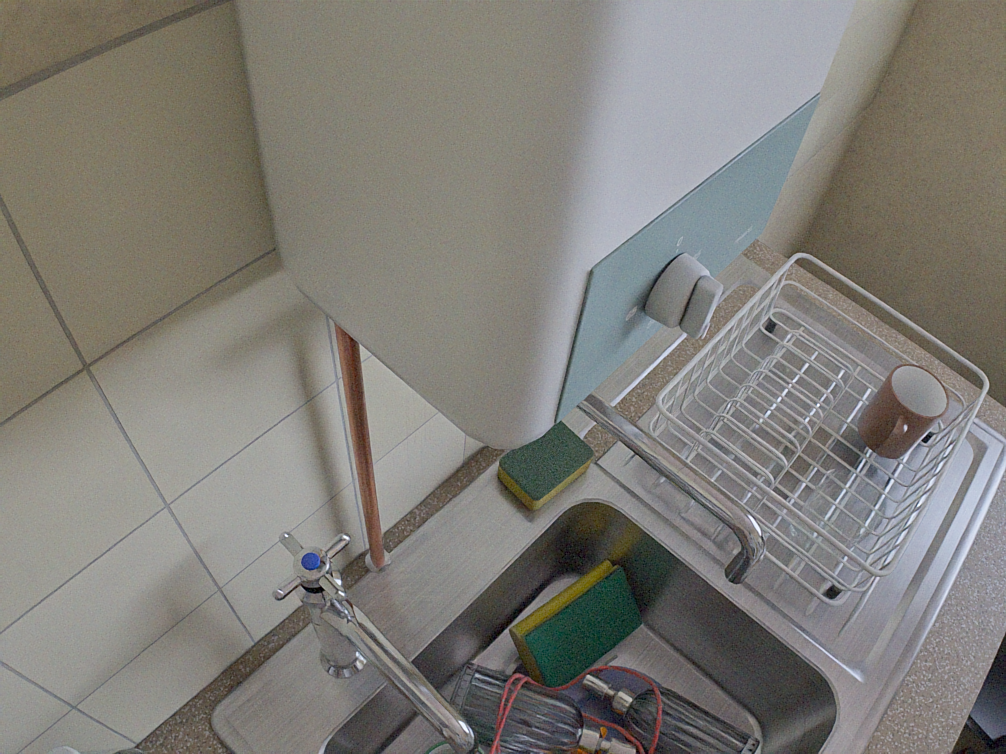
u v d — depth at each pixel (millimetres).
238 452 504
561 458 833
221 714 665
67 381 350
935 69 1317
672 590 849
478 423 335
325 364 523
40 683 471
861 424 891
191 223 356
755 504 859
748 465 891
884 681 729
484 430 337
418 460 751
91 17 258
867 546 834
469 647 857
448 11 197
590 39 186
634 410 923
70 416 365
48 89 257
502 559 789
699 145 275
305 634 721
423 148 243
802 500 867
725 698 878
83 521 418
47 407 349
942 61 1298
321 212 321
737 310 1043
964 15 1217
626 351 361
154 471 445
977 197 1400
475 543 798
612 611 879
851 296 1773
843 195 1633
